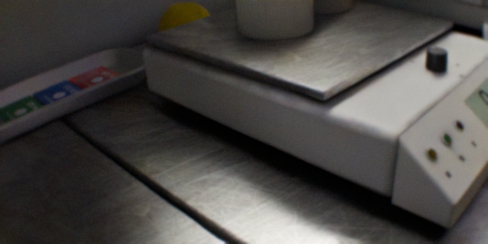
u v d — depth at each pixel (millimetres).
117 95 548
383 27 465
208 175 387
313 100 353
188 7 611
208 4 802
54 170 408
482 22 645
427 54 384
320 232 314
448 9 684
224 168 394
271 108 378
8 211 353
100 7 661
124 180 388
